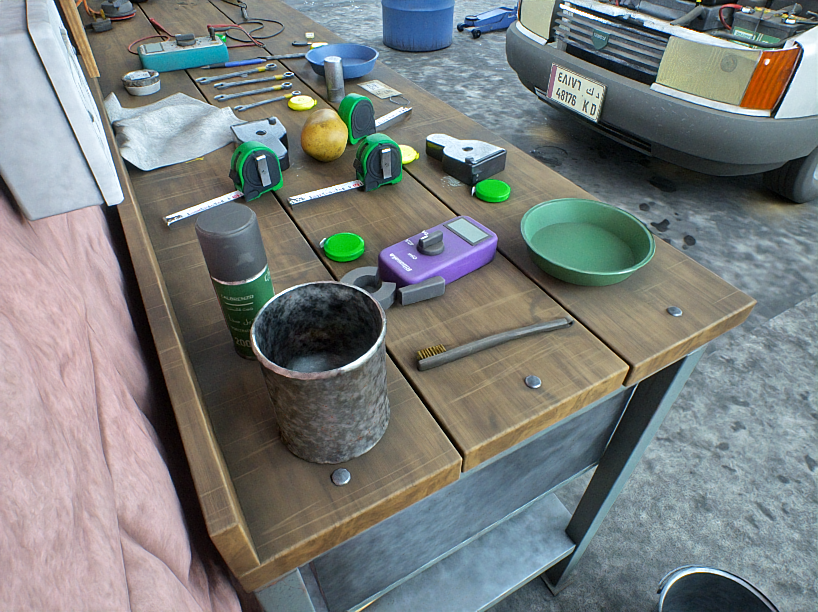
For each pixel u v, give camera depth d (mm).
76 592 150
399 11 3826
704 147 1981
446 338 529
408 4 3773
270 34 1317
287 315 419
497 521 771
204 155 824
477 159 747
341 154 800
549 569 1155
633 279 600
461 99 3292
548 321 548
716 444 1445
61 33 268
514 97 3323
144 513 258
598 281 557
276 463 424
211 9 1507
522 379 490
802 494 1333
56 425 172
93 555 168
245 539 333
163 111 888
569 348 519
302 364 466
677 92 1990
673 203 2383
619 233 633
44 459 154
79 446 193
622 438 773
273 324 409
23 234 249
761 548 1232
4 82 213
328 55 1118
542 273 607
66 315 236
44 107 225
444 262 567
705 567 978
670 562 1209
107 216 639
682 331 538
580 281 562
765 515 1294
